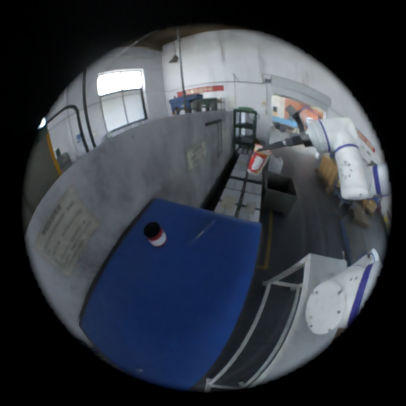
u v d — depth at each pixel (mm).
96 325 122
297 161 2787
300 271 896
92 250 305
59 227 158
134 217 533
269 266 1026
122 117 2635
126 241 425
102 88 1122
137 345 128
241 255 369
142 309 240
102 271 315
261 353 345
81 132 246
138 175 499
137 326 189
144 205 587
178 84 3138
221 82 2744
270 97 2567
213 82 2787
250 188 1421
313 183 1980
